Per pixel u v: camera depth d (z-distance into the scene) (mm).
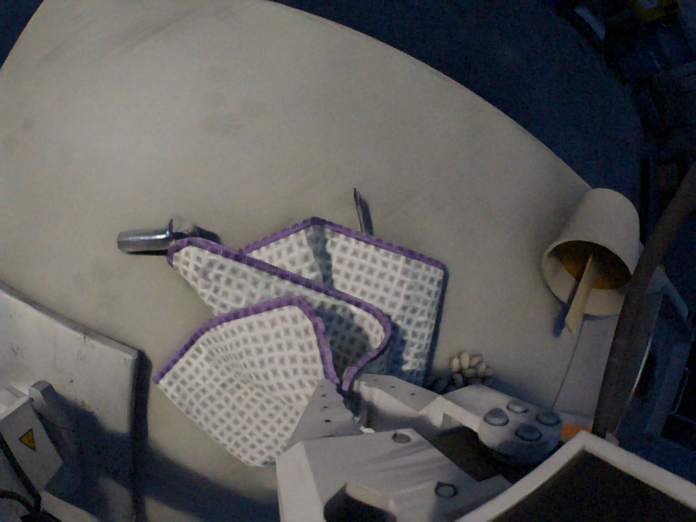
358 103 192
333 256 187
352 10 930
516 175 230
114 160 151
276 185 181
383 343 139
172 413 166
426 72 205
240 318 147
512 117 1134
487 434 59
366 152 195
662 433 984
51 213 138
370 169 196
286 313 138
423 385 204
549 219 243
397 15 979
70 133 138
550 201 243
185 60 159
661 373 382
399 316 177
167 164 162
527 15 1192
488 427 60
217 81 166
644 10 876
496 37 1117
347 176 192
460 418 70
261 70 174
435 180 209
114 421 141
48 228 138
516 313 235
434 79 207
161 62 154
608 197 195
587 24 1266
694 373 1055
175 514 163
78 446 127
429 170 207
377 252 179
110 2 134
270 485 184
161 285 164
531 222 236
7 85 113
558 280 241
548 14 1253
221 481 174
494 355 230
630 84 1566
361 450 58
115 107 148
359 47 190
